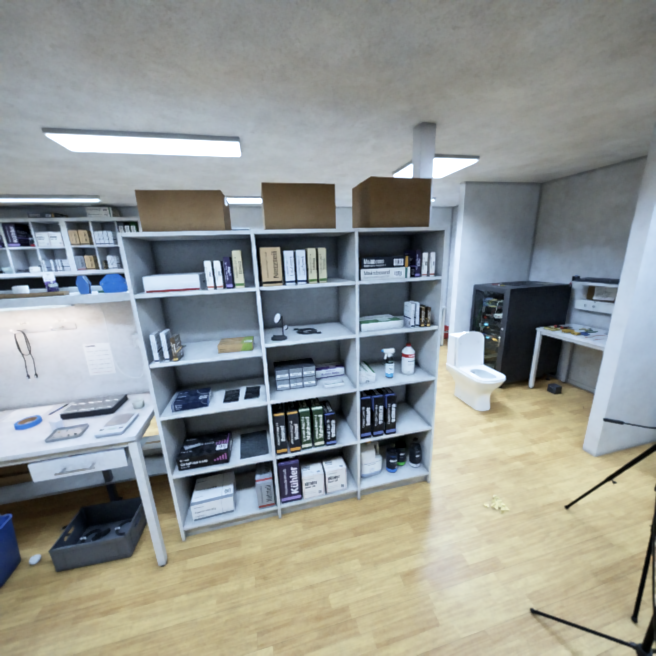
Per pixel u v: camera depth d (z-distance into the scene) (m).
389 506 1.999
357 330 1.740
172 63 1.225
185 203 1.401
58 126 1.736
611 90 1.572
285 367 1.848
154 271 1.723
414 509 1.968
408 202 1.666
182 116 1.678
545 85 1.501
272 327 2.010
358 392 1.846
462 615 1.384
